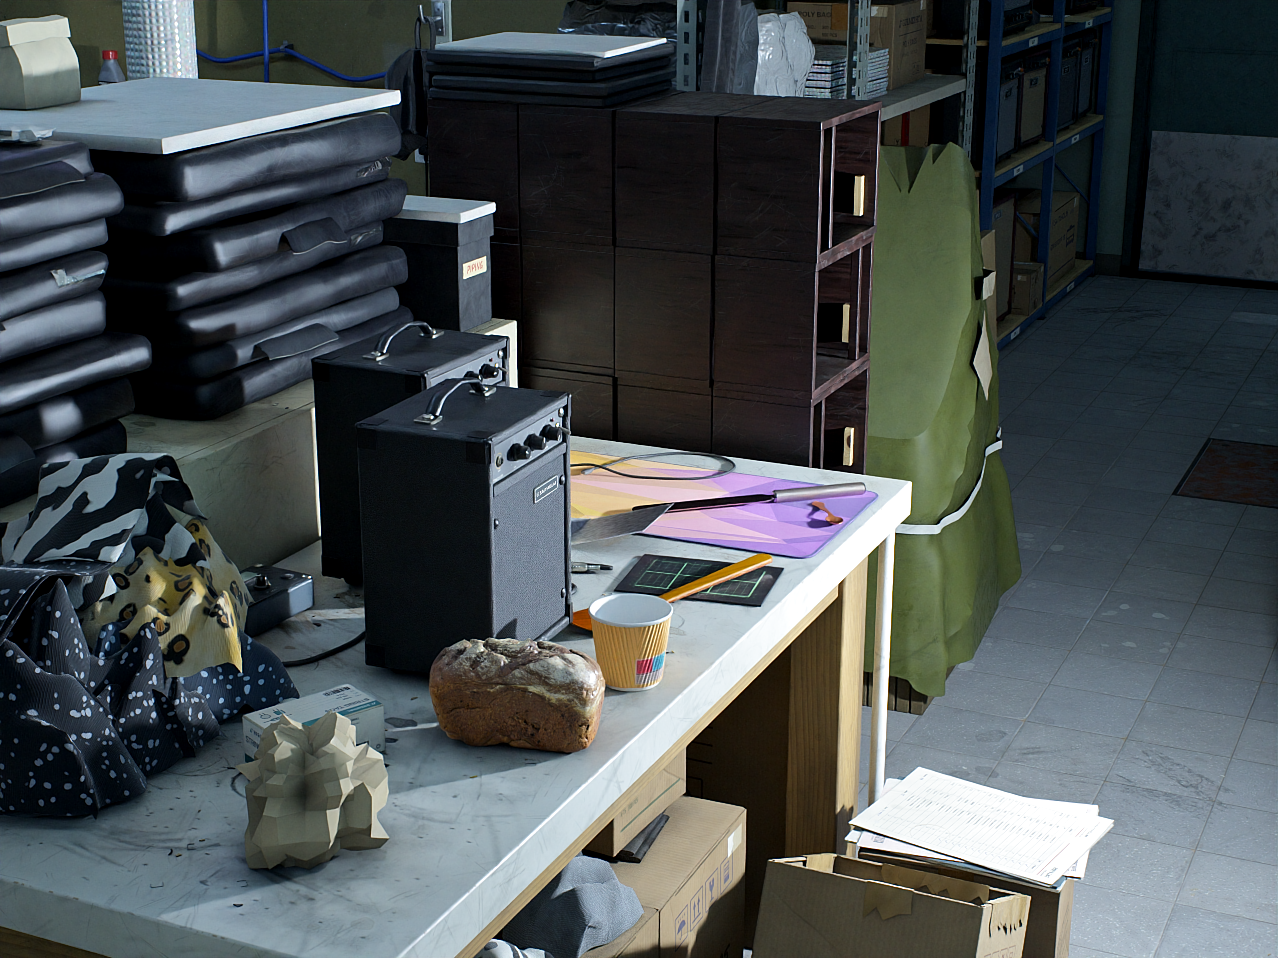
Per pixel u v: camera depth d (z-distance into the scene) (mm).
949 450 3798
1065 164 8010
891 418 3773
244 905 1643
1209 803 3563
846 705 2789
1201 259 7884
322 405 2290
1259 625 4390
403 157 4013
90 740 1796
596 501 2665
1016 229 7388
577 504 2652
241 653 1957
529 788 1850
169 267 2383
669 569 2412
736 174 2792
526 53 2886
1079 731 3855
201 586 1917
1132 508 5177
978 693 4028
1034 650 4248
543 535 2124
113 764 1799
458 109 2948
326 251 2652
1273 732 3853
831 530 2553
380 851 1732
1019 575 4401
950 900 2285
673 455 2881
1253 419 6002
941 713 3934
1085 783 3638
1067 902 2701
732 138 2779
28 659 1765
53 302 2130
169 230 2327
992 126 6298
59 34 2584
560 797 1833
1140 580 4661
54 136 2328
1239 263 7826
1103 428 5902
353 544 2326
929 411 3757
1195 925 3155
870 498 2681
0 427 2082
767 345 2842
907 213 3961
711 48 3676
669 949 2602
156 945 1628
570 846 1995
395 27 4805
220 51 5038
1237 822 3493
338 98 2650
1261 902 3225
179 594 1906
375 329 2751
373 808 1701
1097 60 7842
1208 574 4702
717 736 3003
